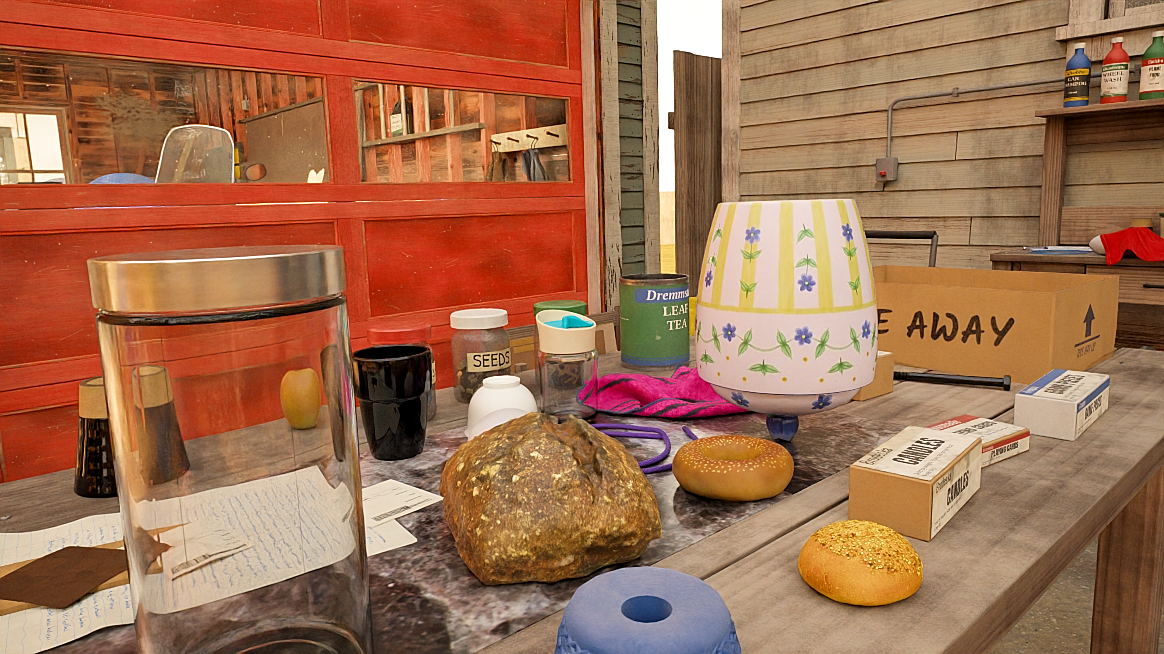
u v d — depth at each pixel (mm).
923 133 3168
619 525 498
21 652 438
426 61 3080
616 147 3647
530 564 485
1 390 2243
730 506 616
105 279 316
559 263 3672
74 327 2362
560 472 505
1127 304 2715
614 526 497
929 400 914
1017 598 494
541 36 3474
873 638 429
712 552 539
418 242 3145
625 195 3760
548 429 552
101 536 589
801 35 3528
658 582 367
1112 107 2497
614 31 3570
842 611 457
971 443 616
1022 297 968
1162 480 1028
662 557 531
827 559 470
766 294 682
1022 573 500
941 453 595
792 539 555
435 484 684
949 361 1048
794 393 687
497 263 3425
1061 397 762
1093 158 2742
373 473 718
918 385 987
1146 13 2527
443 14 3126
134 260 313
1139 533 1054
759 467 613
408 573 519
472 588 496
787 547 543
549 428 553
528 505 488
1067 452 720
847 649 419
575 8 3579
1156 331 2646
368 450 789
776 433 771
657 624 333
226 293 315
